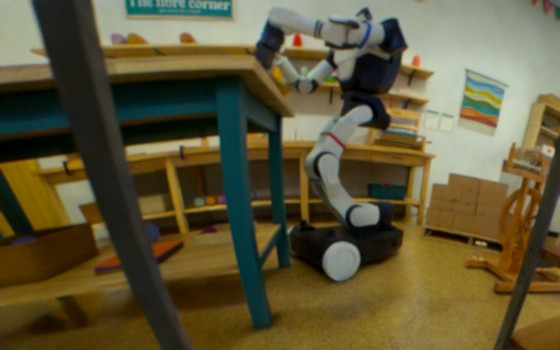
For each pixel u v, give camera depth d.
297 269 1.260
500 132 2.738
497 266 1.619
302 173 1.791
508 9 1.659
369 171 2.510
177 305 0.808
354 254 1.195
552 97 2.381
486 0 1.546
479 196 1.881
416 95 2.126
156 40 0.777
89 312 0.610
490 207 1.918
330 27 0.522
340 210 1.221
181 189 1.651
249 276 0.687
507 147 2.909
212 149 1.286
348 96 0.892
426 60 1.888
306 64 1.512
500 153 2.936
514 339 0.574
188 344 0.188
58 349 0.423
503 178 3.108
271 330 0.815
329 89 1.730
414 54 1.806
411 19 1.534
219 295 0.931
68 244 0.431
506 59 2.095
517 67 2.194
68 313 0.560
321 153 0.946
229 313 0.842
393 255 1.642
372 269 1.394
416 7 1.456
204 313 0.807
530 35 1.929
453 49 1.876
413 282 1.331
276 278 1.141
